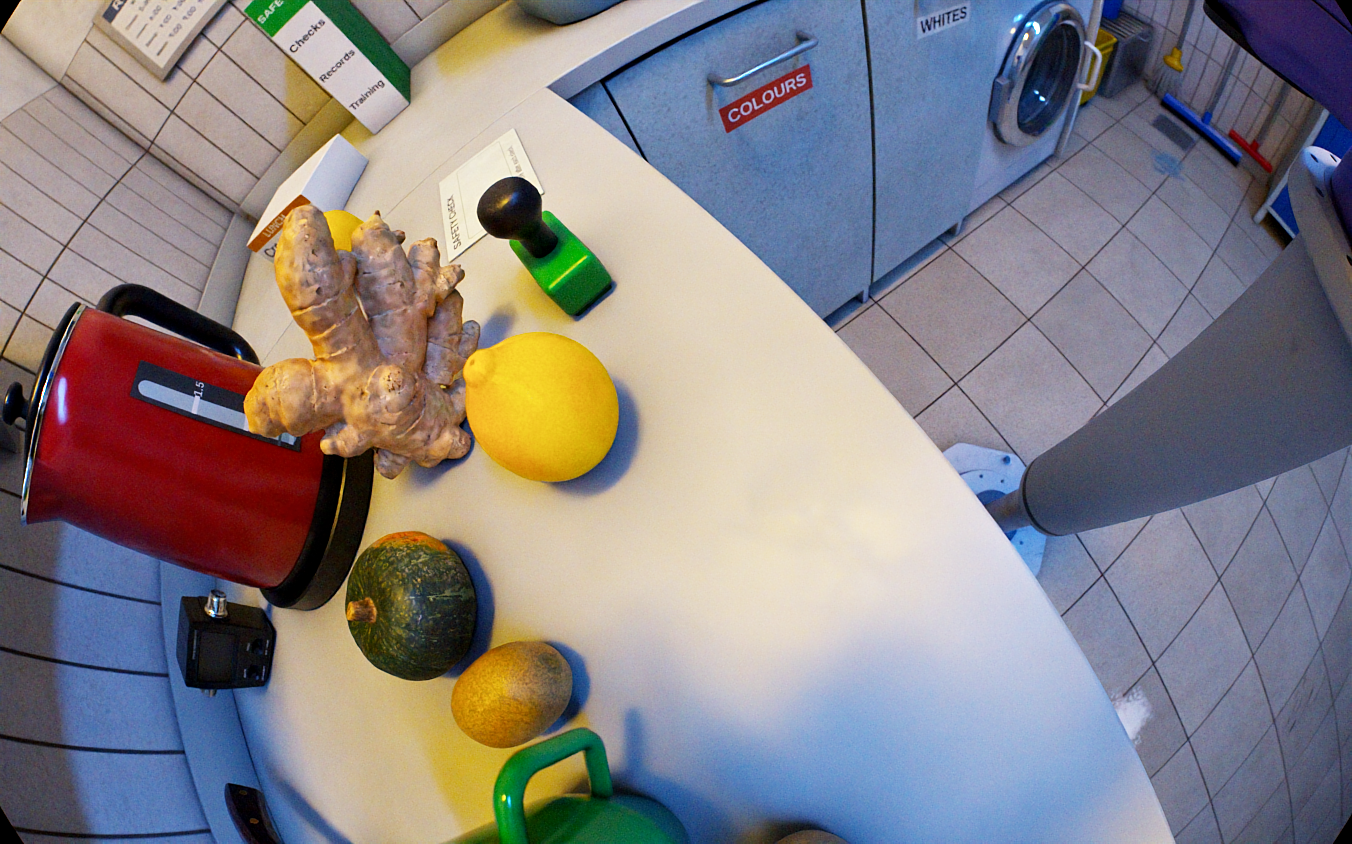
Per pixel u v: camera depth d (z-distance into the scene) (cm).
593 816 10.6
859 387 17.5
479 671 14.0
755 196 63.2
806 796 13.0
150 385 13.0
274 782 21.1
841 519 16.2
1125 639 65.1
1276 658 38.0
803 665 14.9
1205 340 16.2
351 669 21.5
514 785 8.9
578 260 20.7
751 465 18.0
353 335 15.9
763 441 18.2
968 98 63.5
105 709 12.0
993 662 12.5
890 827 11.4
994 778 10.8
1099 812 8.2
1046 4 49.6
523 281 25.9
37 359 15.8
